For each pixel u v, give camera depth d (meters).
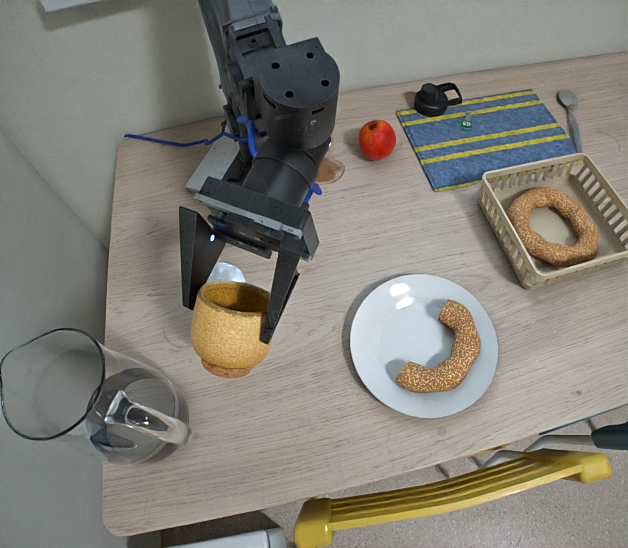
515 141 0.735
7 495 0.552
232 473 0.484
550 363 0.531
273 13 0.374
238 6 0.369
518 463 0.569
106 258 1.071
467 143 0.736
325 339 0.567
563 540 1.006
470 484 0.522
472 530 1.035
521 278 0.580
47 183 0.846
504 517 1.046
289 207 0.331
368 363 0.533
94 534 0.729
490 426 0.496
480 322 0.551
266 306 0.412
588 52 0.870
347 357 0.552
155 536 0.964
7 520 0.539
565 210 0.629
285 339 0.570
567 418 0.494
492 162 0.710
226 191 0.342
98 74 0.678
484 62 0.842
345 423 0.509
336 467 0.483
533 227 0.638
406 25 0.734
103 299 1.005
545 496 1.064
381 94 0.822
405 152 0.736
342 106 0.808
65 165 0.823
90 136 0.780
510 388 0.518
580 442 0.634
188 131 0.795
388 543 1.033
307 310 0.590
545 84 0.824
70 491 0.695
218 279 0.525
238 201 0.338
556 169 0.649
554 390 0.513
